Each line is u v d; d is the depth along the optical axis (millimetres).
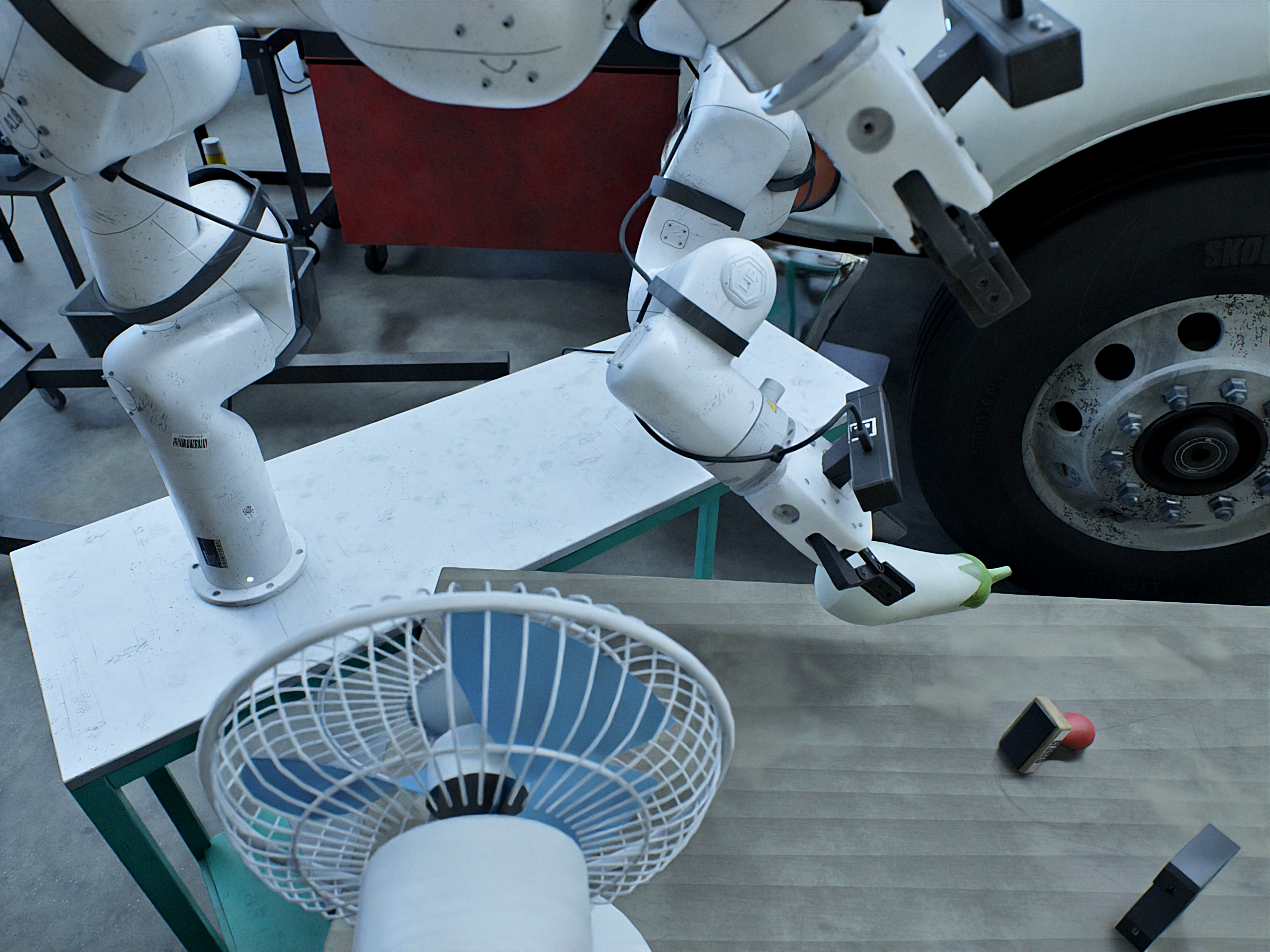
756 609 896
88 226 684
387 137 2887
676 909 666
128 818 859
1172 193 1439
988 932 656
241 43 2756
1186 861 595
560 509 1078
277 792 382
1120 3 1296
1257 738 787
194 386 800
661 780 748
